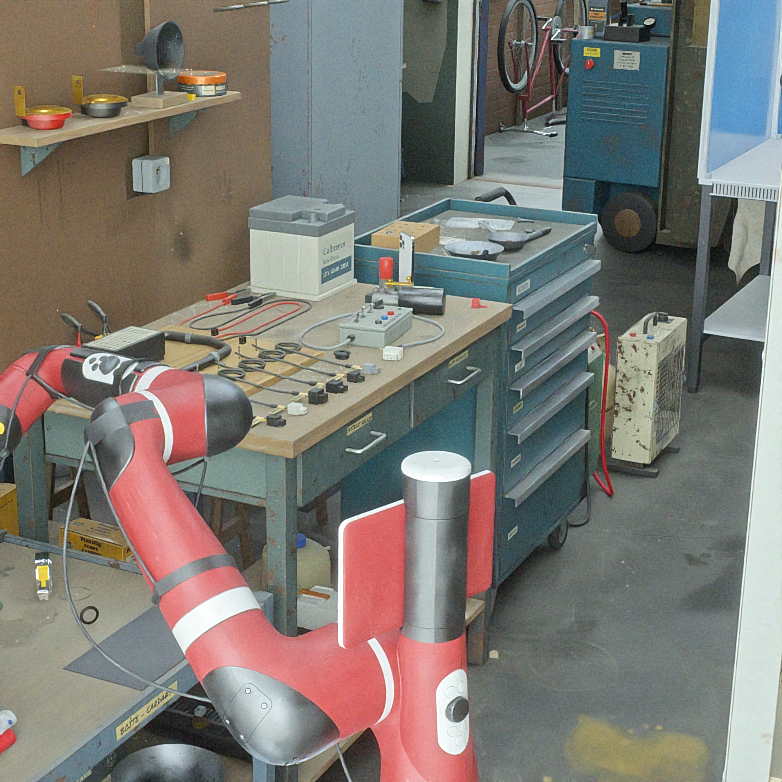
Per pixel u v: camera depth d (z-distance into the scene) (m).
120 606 2.670
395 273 3.697
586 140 7.635
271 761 1.842
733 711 1.315
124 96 3.174
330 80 4.303
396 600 1.879
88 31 2.967
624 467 4.929
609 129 7.558
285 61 4.205
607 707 3.556
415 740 1.921
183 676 2.452
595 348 4.624
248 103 3.526
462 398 3.711
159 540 1.896
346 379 2.960
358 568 1.821
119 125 2.910
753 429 5.329
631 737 3.435
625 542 4.424
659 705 3.567
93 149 3.036
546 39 11.124
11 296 2.881
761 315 5.829
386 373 2.998
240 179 3.545
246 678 1.829
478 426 3.554
